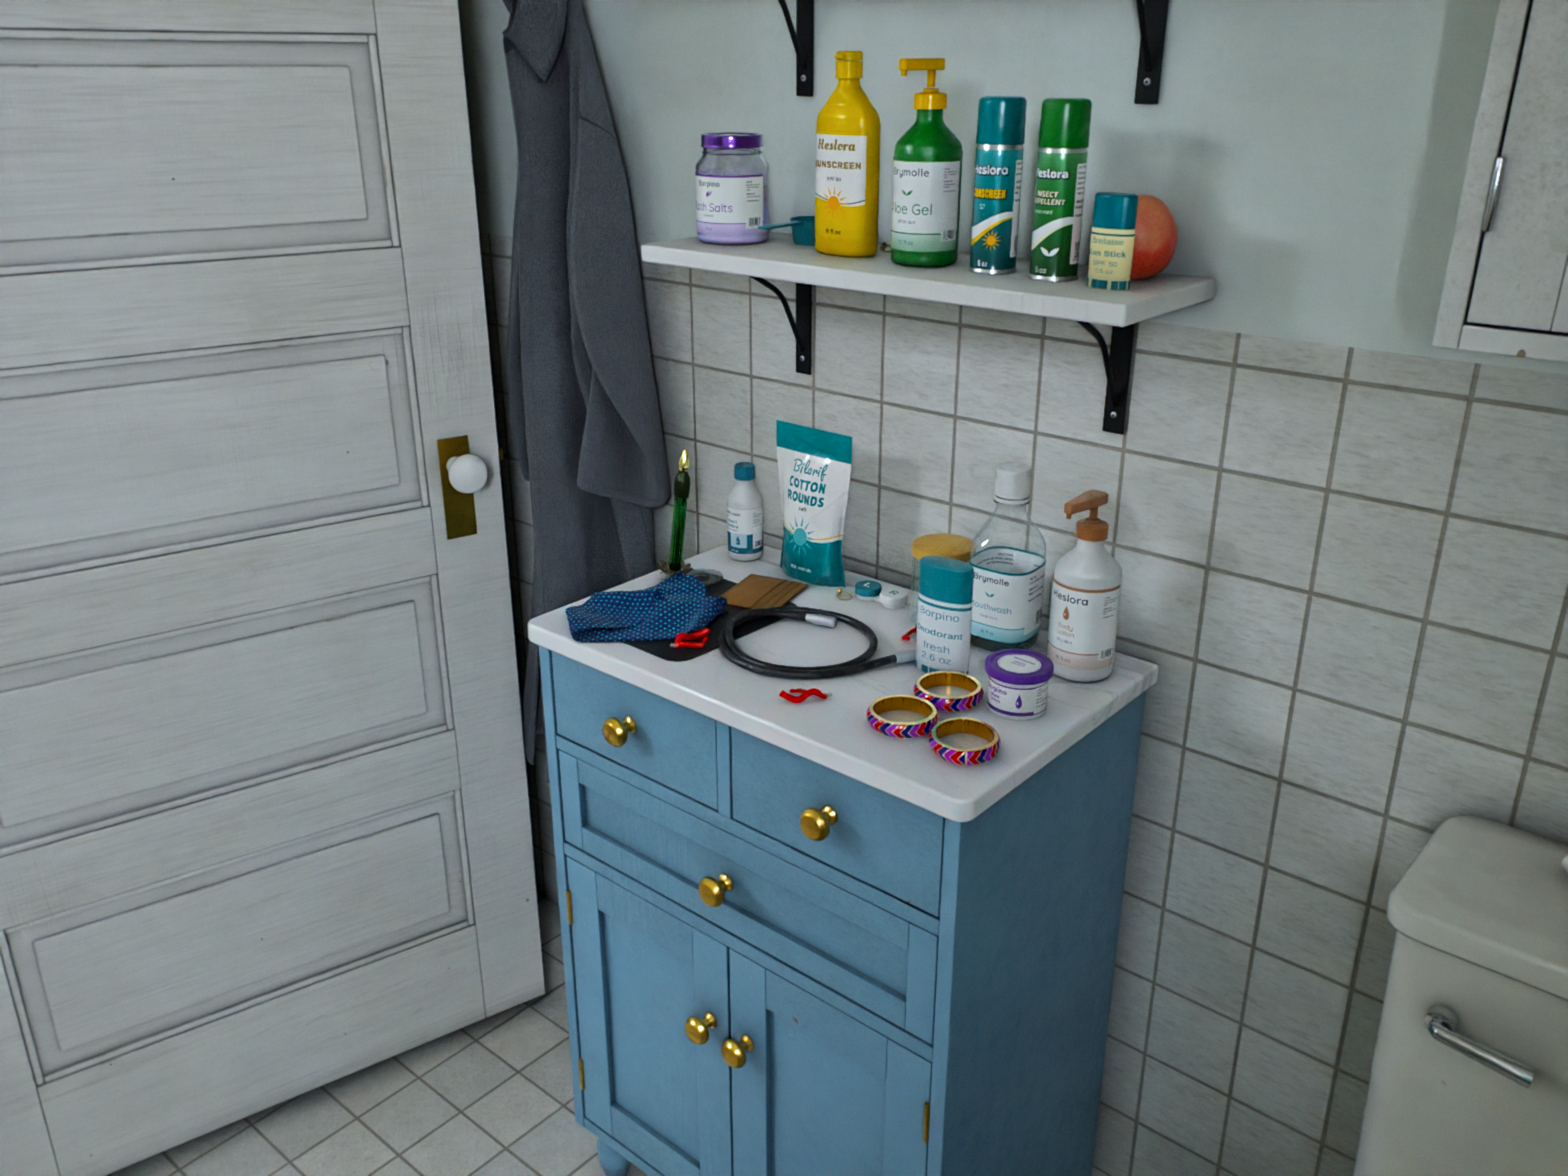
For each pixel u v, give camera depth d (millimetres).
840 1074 1417
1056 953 1431
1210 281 1273
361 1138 1923
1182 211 1287
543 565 1856
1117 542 1440
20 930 1682
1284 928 1444
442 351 1742
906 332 1545
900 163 1326
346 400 1696
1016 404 1474
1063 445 1450
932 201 1324
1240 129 1229
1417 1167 1196
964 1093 1335
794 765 1310
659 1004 1612
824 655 1441
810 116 1546
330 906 1916
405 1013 2043
